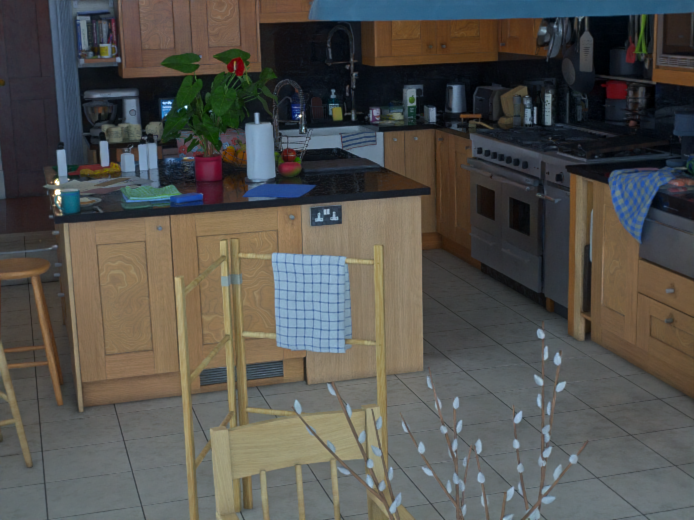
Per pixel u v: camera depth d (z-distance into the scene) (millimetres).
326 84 8318
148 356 5191
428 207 8067
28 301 7102
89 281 5045
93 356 5120
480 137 7138
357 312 5431
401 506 2430
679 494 4161
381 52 8050
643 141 6158
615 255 5555
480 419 4942
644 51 6192
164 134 5553
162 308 5163
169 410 5156
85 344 5099
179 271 5149
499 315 6507
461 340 6063
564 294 6251
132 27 7542
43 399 5344
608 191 5550
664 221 5087
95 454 4680
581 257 5890
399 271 5448
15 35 9274
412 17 1014
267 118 8133
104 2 7788
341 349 3858
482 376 5490
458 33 8187
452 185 7734
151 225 5070
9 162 9457
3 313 6845
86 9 7765
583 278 5908
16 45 9292
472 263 7690
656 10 996
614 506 4081
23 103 9401
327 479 4376
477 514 4048
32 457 4667
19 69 9337
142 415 5103
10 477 4477
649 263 5245
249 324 5301
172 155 7484
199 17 7649
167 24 7608
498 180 6757
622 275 5506
